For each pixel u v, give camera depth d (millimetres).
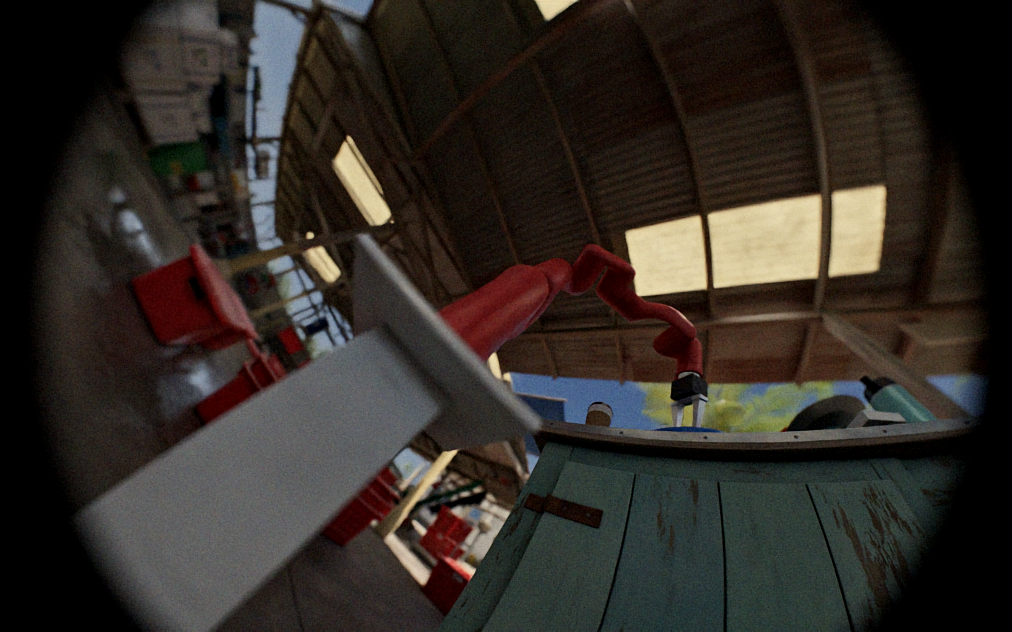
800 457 169
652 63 912
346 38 1455
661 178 1315
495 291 318
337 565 627
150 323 381
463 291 3965
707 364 1607
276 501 77
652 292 1765
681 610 106
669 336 545
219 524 51
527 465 4005
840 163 533
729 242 1229
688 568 140
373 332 178
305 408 117
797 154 693
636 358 2123
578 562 196
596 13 857
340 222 4087
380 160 2052
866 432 113
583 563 193
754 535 130
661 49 826
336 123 2349
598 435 374
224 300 724
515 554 241
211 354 913
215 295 590
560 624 134
